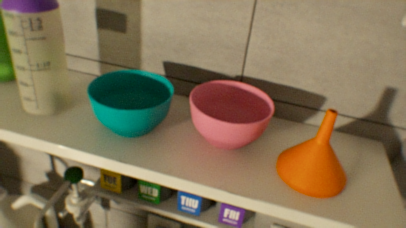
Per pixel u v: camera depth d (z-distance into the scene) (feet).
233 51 1.786
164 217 2.598
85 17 1.925
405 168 1.684
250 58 1.780
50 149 1.535
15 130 1.567
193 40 1.817
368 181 1.516
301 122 1.890
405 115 1.709
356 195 1.431
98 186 2.188
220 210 1.956
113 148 1.529
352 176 1.534
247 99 1.749
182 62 1.902
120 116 1.433
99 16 1.898
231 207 1.919
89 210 2.859
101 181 2.115
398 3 1.468
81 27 1.966
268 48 1.727
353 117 1.791
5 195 2.376
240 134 1.453
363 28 1.557
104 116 1.465
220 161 1.529
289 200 1.367
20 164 2.795
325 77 1.722
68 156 1.526
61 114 1.713
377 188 1.482
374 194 1.448
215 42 1.788
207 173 1.452
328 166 1.398
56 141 1.530
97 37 1.971
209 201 2.090
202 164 1.499
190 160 1.513
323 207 1.353
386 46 1.569
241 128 1.428
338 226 1.302
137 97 1.786
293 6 1.591
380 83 1.663
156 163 1.473
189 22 1.771
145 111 1.440
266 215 2.327
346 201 1.395
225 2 1.668
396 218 1.343
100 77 1.650
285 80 1.789
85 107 1.789
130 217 2.754
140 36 1.891
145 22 1.840
